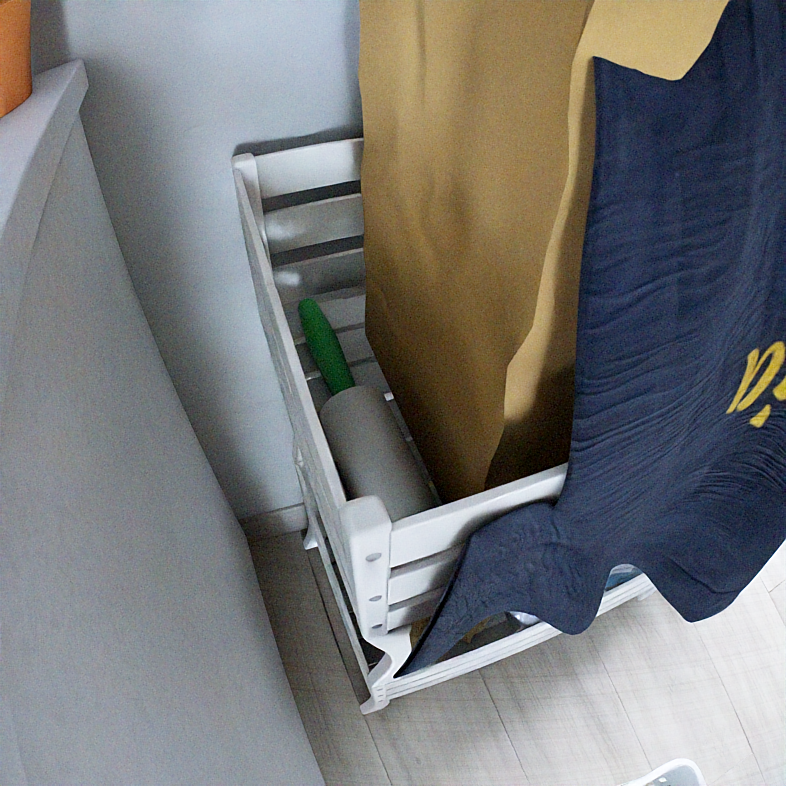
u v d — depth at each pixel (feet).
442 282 0.946
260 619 2.208
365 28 0.870
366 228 1.255
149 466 1.152
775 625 2.460
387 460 1.126
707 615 1.263
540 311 0.624
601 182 0.457
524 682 2.416
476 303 0.852
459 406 1.002
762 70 0.389
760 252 0.576
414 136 0.886
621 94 0.416
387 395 1.434
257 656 1.752
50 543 0.529
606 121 0.424
